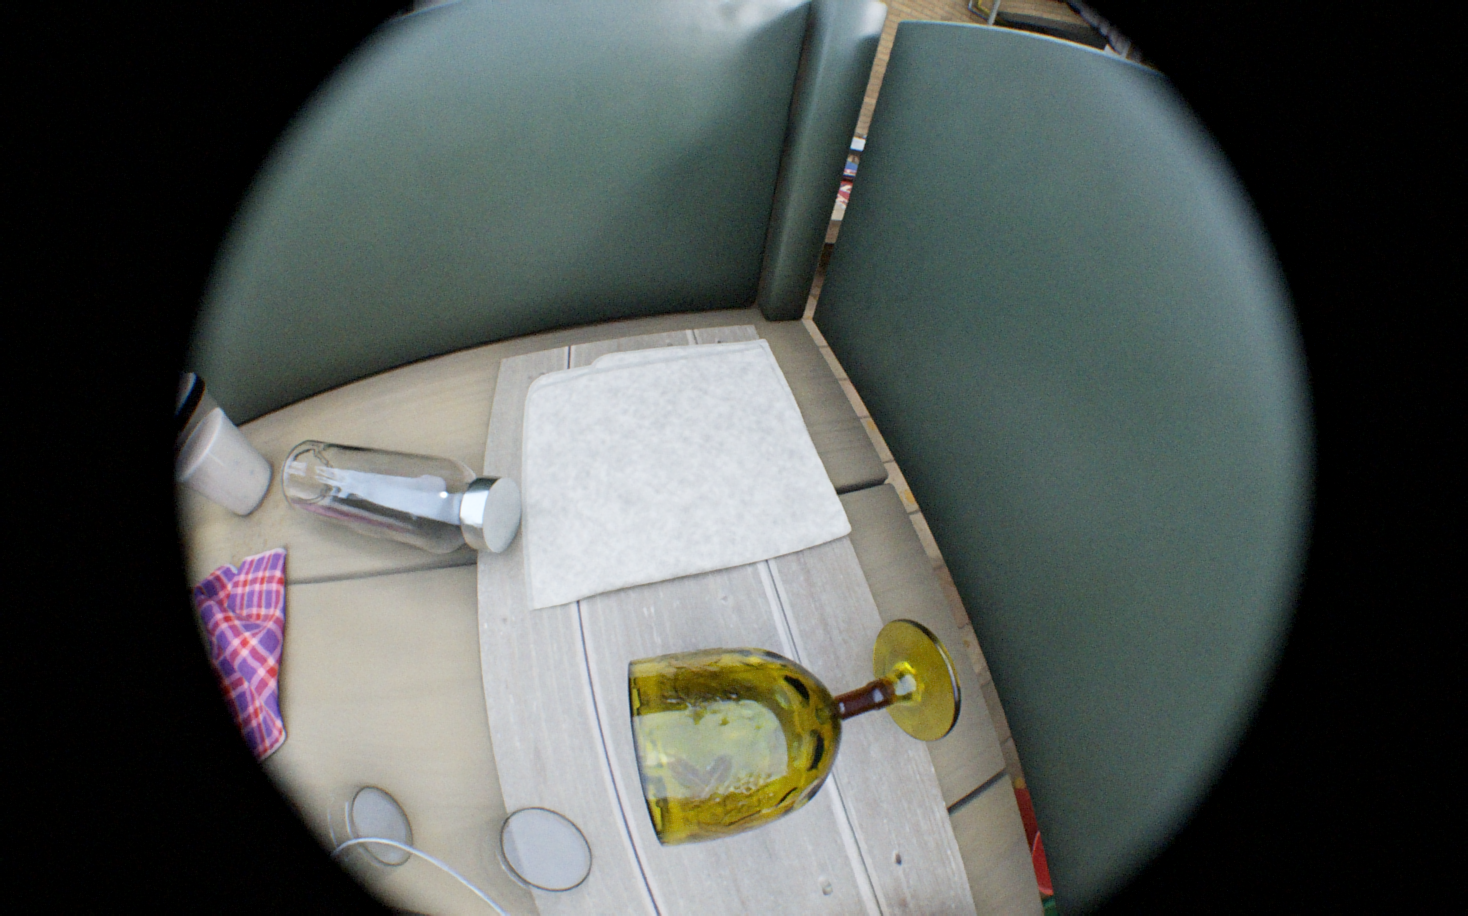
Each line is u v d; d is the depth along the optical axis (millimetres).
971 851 137
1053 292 132
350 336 231
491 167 186
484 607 193
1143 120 55
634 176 235
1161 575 96
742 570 233
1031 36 74
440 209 192
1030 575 172
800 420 294
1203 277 62
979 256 168
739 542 233
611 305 333
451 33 91
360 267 190
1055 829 121
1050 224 120
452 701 159
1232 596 62
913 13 1583
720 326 369
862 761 173
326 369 239
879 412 300
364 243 177
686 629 208
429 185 173
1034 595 169
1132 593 110
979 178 147
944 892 119
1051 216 118
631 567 212
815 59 171
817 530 245
